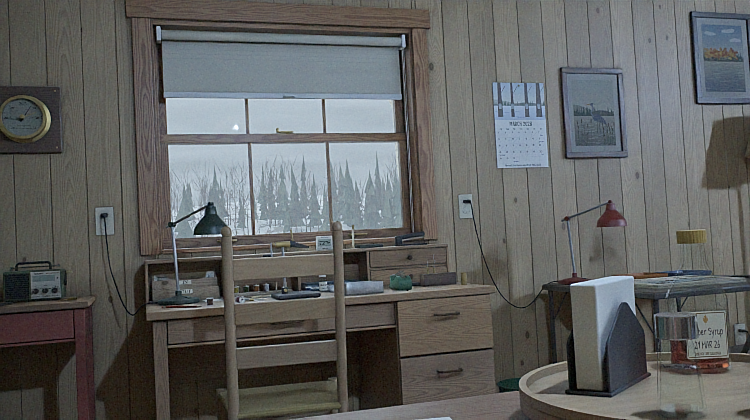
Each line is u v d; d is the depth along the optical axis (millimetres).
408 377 2760
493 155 3603
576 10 3788
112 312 3043
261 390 2659
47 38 3026
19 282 2777
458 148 3548
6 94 2950
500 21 3654
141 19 3124
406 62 3547
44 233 2982
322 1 3385
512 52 3665
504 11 3664
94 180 3050
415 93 3480
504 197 3608
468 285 2989
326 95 3409
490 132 3604
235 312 2315
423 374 2778
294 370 3255
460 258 3520
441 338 2808
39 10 3022
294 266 2352
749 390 777
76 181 3029
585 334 797
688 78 3975
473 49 3601
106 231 3048
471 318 2849
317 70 3412
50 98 2998
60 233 3000
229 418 2320
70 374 2983
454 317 2828
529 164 3654
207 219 2702
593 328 793
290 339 3194
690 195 3938
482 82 3606
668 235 3886
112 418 3021
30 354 2943
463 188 3545
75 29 3060
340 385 2399
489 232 3574
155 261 2940
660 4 3947
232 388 2314
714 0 4059
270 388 2688
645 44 3904
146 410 3062
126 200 3083
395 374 2805
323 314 2382
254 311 2329
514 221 3617
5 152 2938
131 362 3055
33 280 2788
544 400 738
